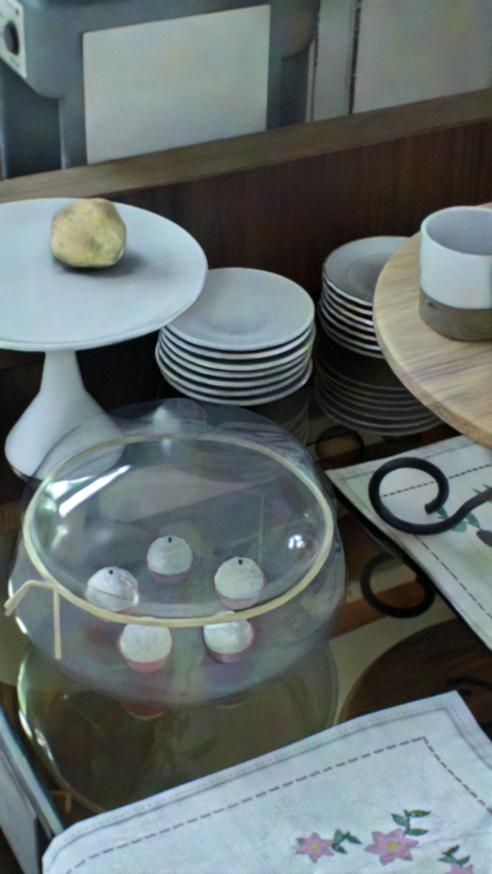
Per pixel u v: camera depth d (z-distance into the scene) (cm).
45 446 104.7
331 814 80.2
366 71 234.8
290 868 77.0
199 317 113.0
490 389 80.3
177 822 79.3
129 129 116.8
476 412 78.5
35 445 104.9
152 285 99.7
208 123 120.1
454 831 79.3
